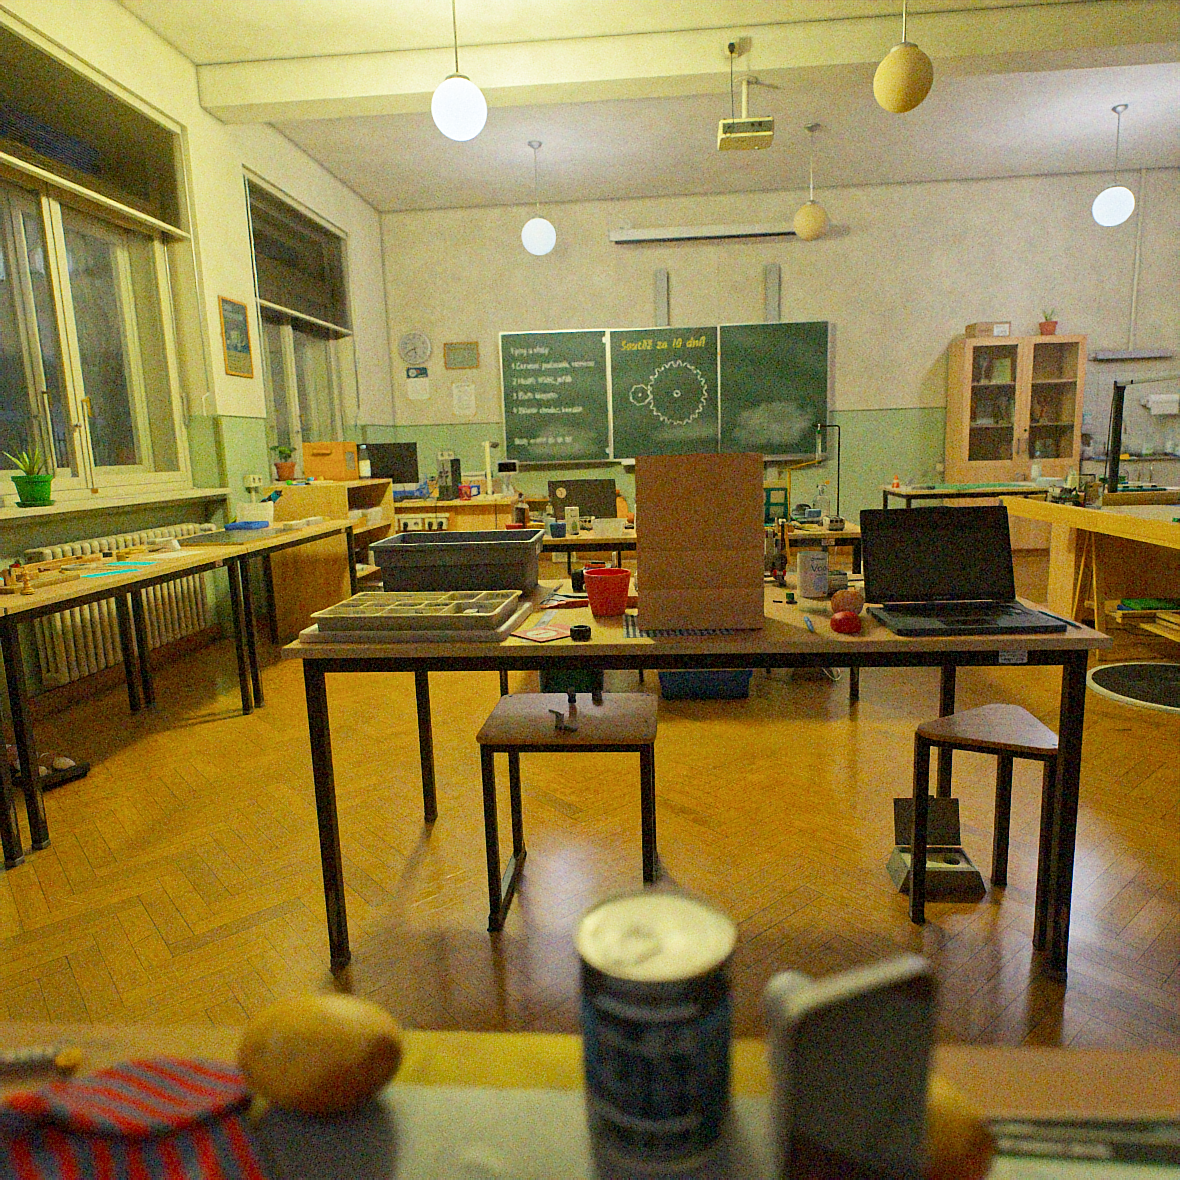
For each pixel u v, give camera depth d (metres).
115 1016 1.667
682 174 6.901
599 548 3.506
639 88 4.684
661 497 1.668
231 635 5.099
